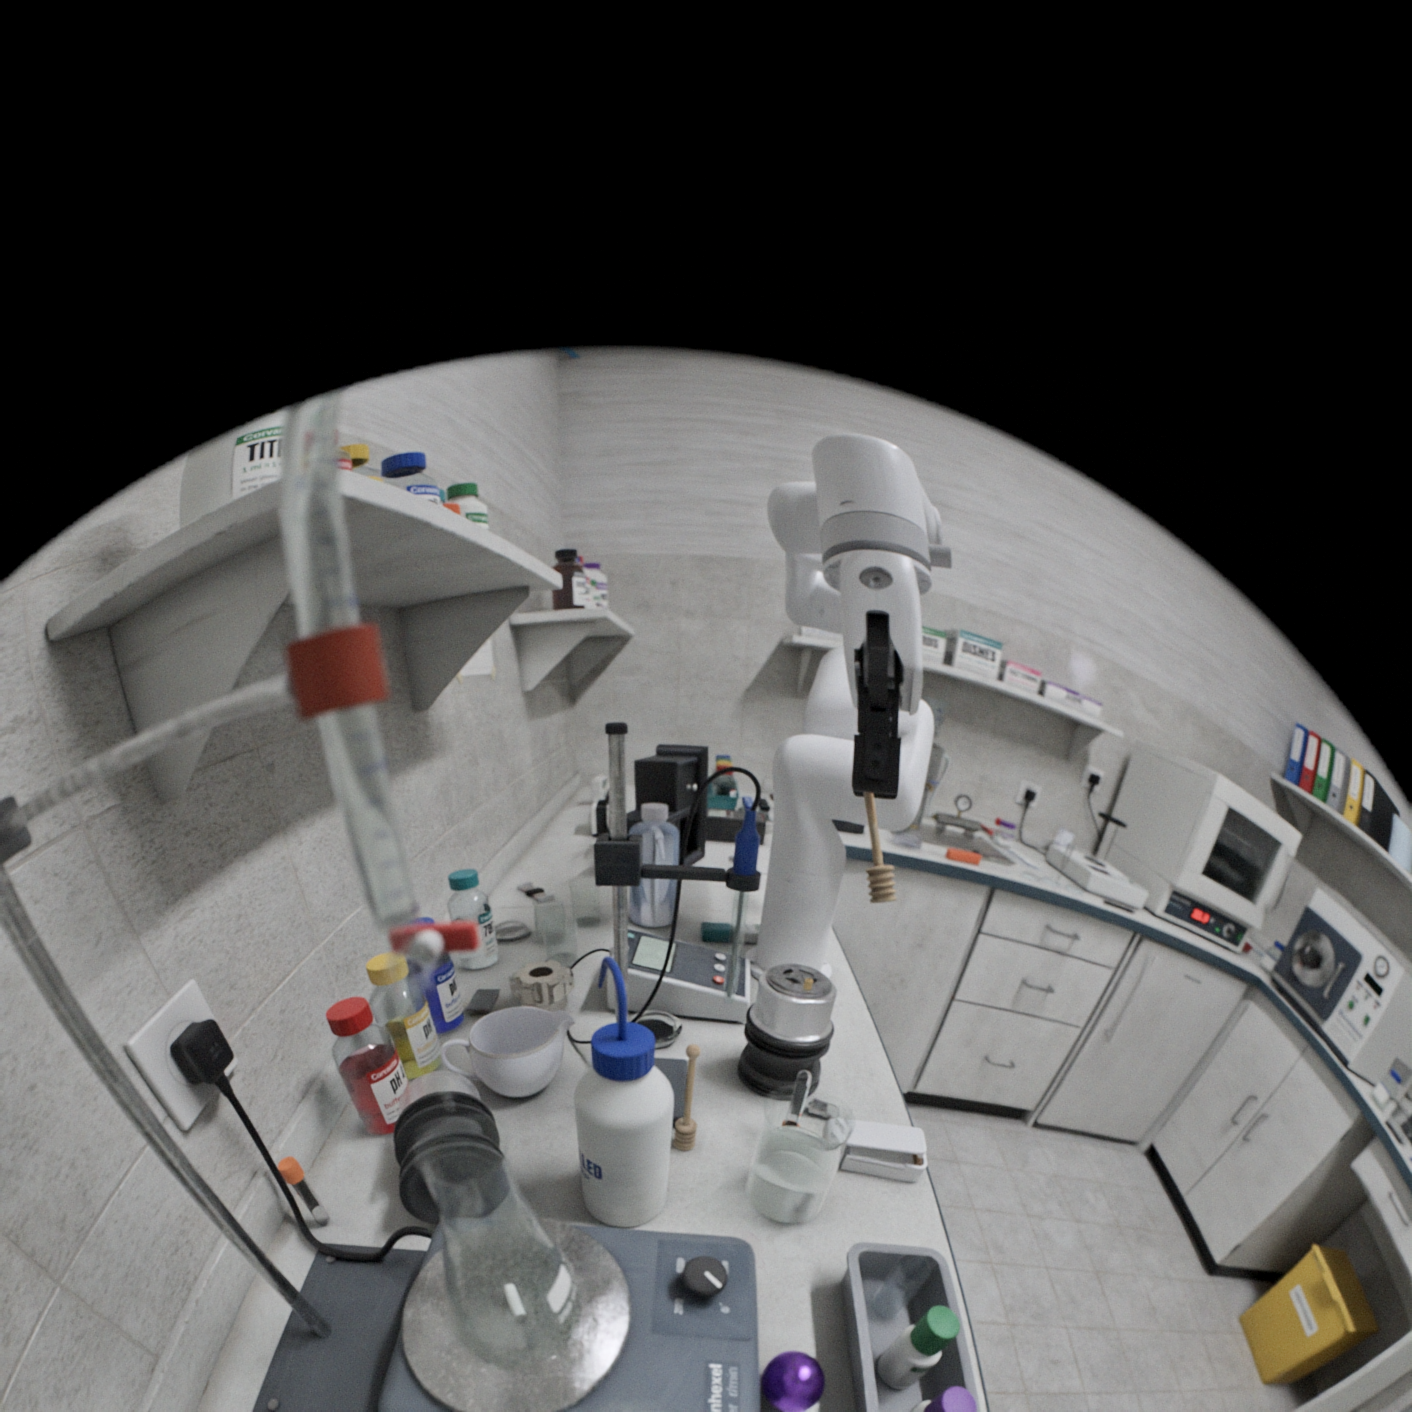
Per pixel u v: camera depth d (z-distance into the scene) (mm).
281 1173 410
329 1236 467
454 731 658
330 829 456
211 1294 389
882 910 1284
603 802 1114
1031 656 890
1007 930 1241
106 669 153
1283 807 815
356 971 566
